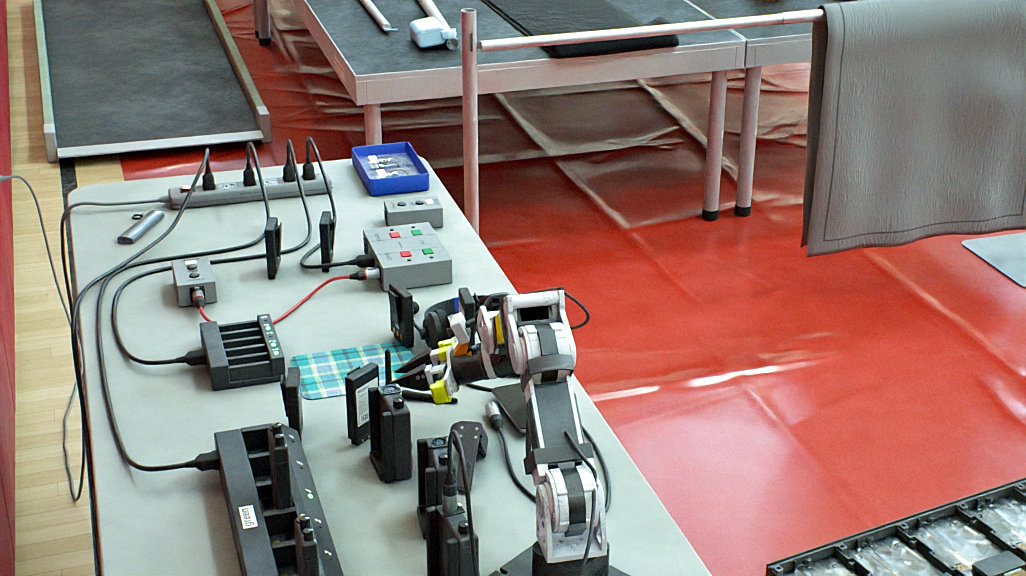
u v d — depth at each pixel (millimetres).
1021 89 4264
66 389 3867
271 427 2011
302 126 5652
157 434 2275
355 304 2671
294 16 6992
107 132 5429
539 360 1912
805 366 3990
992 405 3817
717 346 4087
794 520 3353
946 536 3075
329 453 2227
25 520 3351
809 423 3727
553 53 4452
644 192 5083
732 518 3357
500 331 2068
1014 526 3104
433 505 1999
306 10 4967
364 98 4297
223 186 3087
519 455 2223
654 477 3502
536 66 4417
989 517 3137
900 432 3694
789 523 3342
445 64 4361
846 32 4018
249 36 6695
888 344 4105
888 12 4050
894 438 3669
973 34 4145
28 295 4352
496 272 2794
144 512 2092
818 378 3932
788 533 3308
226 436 2171
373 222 3002
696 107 5874
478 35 4627
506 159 5358
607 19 4749
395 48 4498
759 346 4089
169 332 2572
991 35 4165
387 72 4290
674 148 5465
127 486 2150
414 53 4455
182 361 2436
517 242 4705
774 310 4286
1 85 5083
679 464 3553
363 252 2872
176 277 2666
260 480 2128
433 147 5463
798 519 3357
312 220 3009
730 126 5678
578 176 5213
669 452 3600
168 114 5610
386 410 2138
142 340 2546
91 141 5344
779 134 5600
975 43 4161
